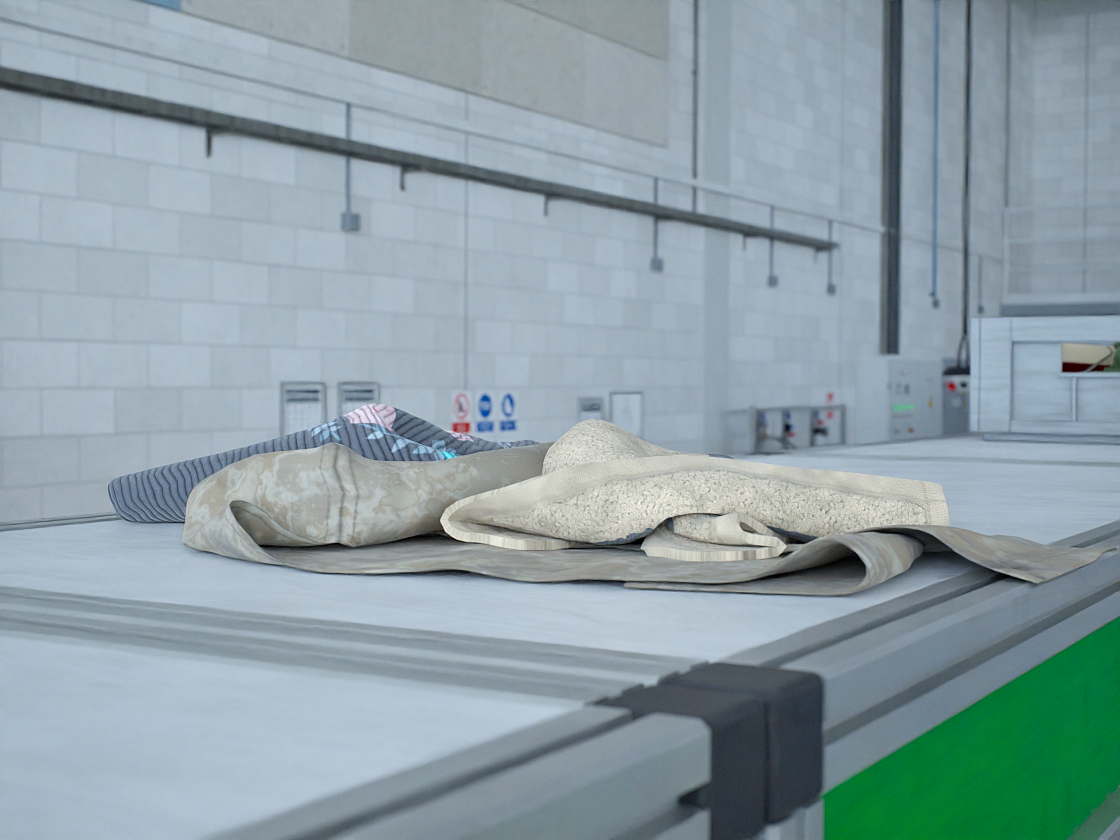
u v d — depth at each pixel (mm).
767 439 12043
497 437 9491
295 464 613
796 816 356
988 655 497
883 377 14549
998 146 18633
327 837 242
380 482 609
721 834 322
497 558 564
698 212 11785
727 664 378
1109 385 1731
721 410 12184
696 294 11781
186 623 438
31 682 357
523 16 9593
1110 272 19525
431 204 8869
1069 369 1904
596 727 313
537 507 601
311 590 514
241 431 7570
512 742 296
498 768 283
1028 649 528
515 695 342
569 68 10071
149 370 7050
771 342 12995
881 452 1525
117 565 580
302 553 599
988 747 532
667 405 11405
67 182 6631
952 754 497
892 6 15234
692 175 11688
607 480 596
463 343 9165
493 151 9400
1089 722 662
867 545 512
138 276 6984
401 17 8542
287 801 258
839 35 14183
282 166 7789
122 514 742
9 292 6385
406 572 563
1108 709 694
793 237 13013
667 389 11401
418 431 762
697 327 11805
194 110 7077
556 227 10036
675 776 304
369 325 8406
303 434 736
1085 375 1737
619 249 10750
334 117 8126
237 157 7513
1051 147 19860
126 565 580
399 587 523
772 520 598
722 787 322
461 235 9128
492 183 9337
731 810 326
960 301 17450
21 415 6447
